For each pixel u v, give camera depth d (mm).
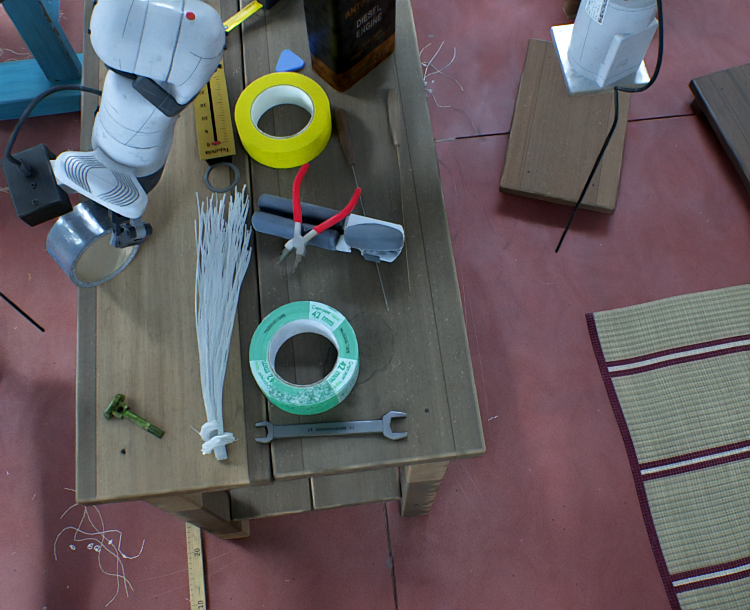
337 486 1400
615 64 1019
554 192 1781
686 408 1673
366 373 933
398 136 1030
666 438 1650
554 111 1856
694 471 1626
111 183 750
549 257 1796
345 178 1023
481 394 1685
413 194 1015
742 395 1683
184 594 1543
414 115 1057
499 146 1898
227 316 939
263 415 915
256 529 1587
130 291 968
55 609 1531
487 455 1640
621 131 1838
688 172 1875
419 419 914
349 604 1538
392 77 1078
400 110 1060
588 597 1543
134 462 895
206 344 925
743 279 1779
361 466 896
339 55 997
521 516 1597
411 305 962
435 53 1992
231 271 964
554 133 1835
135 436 906
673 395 1683
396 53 1092
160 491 885
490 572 1559
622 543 1578
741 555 1568
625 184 1863
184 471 892
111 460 896
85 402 919
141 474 891
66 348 1719
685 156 1890
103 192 746
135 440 904
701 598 1538
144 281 973
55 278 1776
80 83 1877
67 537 1579
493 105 1938
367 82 1075
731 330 1733
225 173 1026
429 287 971
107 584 1548
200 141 1014
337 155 1035
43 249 1801
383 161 1032
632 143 1902
